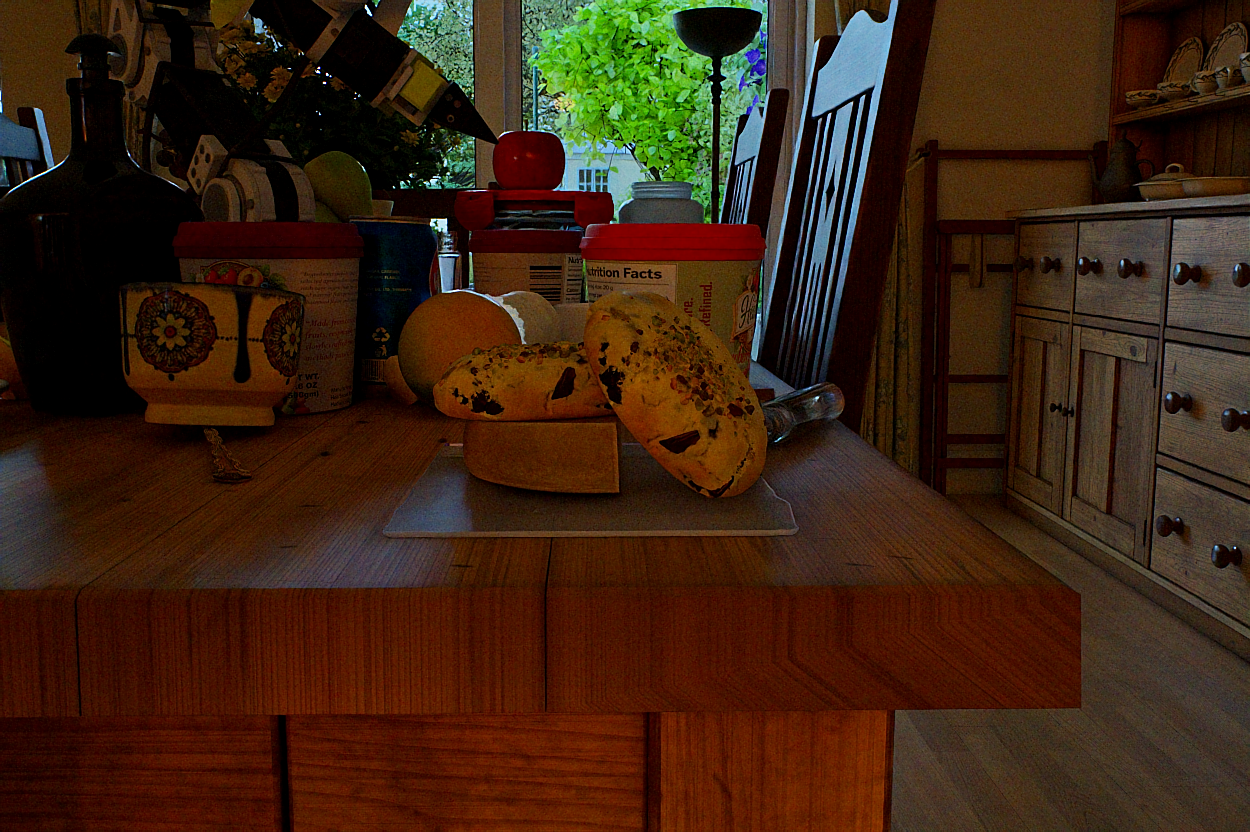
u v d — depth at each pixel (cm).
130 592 36.2
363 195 130.3
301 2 89.6
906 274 393.5
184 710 36.3
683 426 45.4
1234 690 234.9
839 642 36.7
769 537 42.9
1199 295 269.9
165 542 41.9
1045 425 363.8
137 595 36.1
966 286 408.4
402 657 36.3
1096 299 324.6
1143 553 297.0
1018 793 190.7
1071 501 341.7
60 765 41.8
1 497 49.1
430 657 36.4
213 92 102.6
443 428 67.6
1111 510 318.0
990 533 43.5
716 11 360.7
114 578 37.4
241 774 42.0
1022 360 382.3
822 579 37.5
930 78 398.3
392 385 77.2
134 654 36.1
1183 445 277.2
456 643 36.3
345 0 88.3
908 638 36.7
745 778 41.8
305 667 36.3
